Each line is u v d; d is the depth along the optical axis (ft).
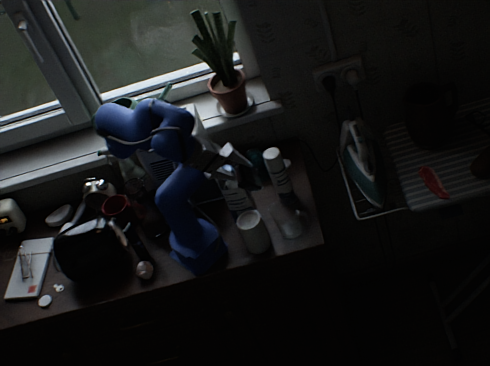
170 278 7.530
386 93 8.096
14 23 7.422
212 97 8.288
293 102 8.051
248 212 7.290
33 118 8.340
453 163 7.479
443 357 9.258
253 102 8.052
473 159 7.441
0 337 7.884
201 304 7.848
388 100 8.166
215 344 8.370
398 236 9.756
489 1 7.418
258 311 8.034
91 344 8.134
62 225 8.425
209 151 6.362
